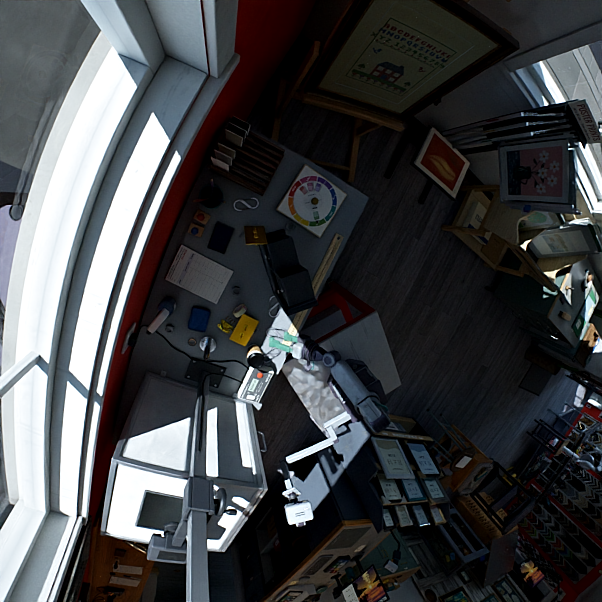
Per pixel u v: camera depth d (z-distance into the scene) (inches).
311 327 66.66
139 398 33.18
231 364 43.17
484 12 27.35
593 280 76.12
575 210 39.06
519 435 159.10
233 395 44.91
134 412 30.49
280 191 37.19
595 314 90.38
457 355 104.98
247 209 36.71
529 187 45.66
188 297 38.03
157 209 18.47
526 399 142.76
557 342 94.28
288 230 39.15
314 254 41.50
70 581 20.27
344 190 39.67
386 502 66.48
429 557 135.28
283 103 49.75
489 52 23.75
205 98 16.86
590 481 158.51
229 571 116.82
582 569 128.95
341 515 66.25
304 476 87.83
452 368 106.60
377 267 81.21
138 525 27.01
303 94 39.01
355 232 75.83
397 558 60.15
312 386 53.97
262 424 87.38
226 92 23.96
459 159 63.56
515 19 25.64
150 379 38.34
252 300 40.96
